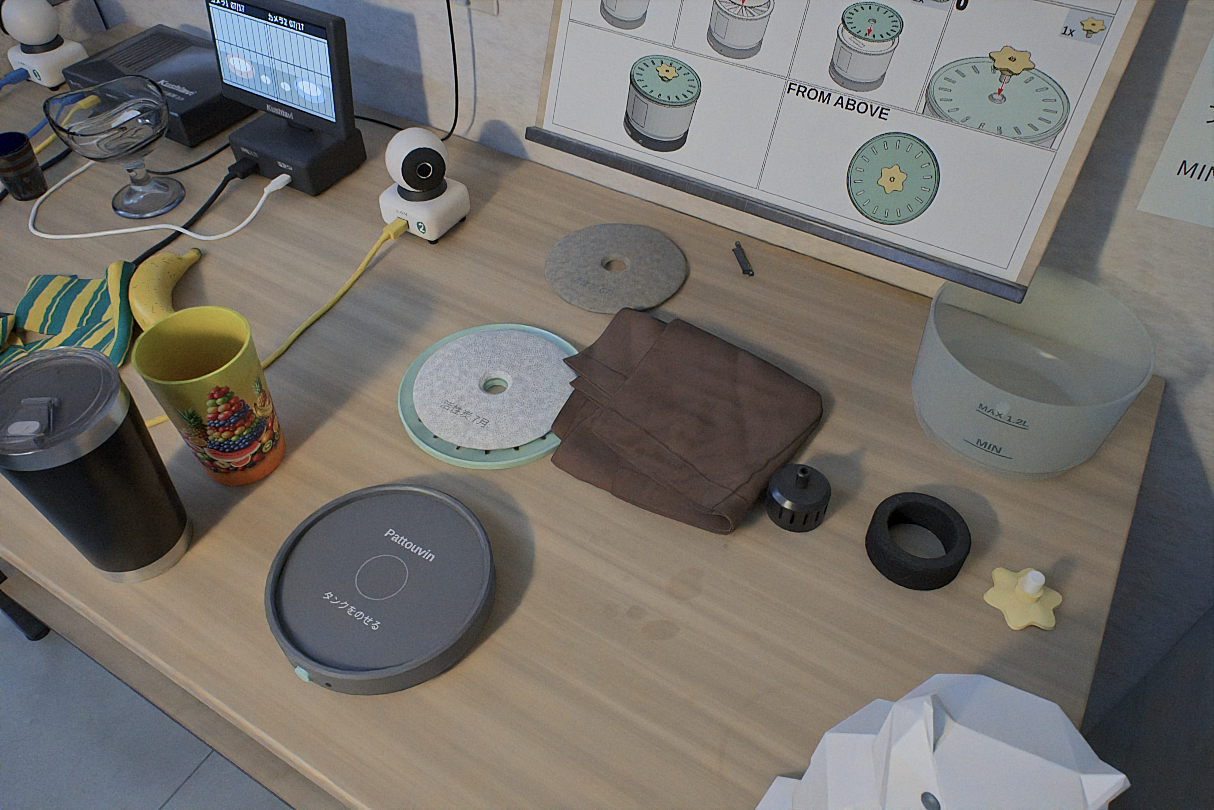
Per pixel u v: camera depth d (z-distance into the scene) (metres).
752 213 0.716
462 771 0.549
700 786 0.542
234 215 0.947
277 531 0.670
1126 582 0.959
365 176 0.997
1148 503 0.879
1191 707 0.856
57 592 0.640
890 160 0.664
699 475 0.688
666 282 0.857
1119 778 0.319
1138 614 0.980
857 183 0.681
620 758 0.554
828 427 0.740
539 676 0.591
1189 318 0.739
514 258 0.896
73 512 0.565
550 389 0.751
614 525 0.674
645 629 0.614
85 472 0.545
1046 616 0.613
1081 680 0.588
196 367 0.685
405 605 0.600
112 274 0.809
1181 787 0.799
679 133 0.737
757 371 0.756
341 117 0.907
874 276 0.878
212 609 0.625
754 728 0.567
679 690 0.584
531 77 0.946
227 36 0.932
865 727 0.422
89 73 1.063
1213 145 0.647
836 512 0.681
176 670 0.595
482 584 0.604
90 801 1.304
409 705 0.577
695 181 0.733
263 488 0.698
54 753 1.353
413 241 0.915
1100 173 0.702
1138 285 0.744
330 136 0.969
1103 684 1.083
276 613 0.595
